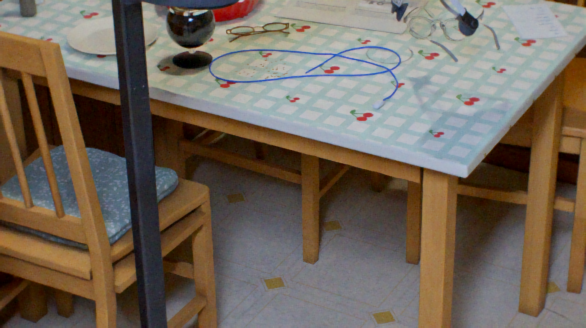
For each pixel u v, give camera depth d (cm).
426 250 247.8
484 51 268.2
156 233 221.5
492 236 347.5
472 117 243.2
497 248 342.4
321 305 322.1
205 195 280.9
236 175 378.3
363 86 255.4
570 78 325.2
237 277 333.4
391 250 342.7
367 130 239.6
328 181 335.9
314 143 251.3
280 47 272.0
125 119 211.2
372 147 236.1
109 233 262.1
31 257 261.8
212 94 253.7
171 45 274.0
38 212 255.5
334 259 339.6
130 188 217.8
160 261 224.4
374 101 249.7
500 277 330.9
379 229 351.6
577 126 303.4
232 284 330.8
